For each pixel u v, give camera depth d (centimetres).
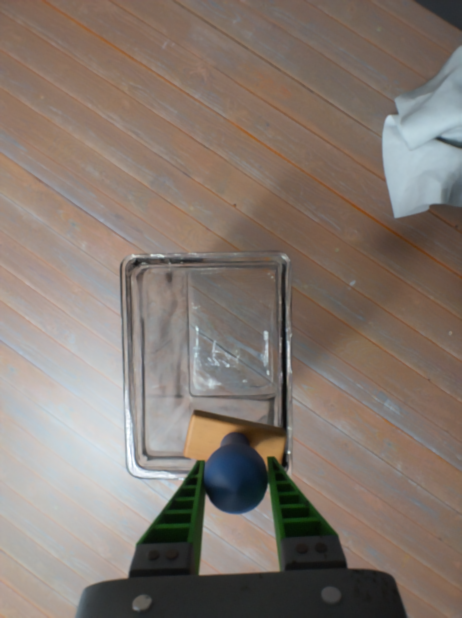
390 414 51.8
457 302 50.3
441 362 50.9
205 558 55.2
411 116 43.9
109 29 52.4
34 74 53.7
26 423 56.5
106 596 13.0
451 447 51.4
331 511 53.2
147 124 52.7
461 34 48.6
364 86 49.9
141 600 12.6
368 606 12.1
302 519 16.6
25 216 54.9
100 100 53.1
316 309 52.0
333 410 52.5
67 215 54.3
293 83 50.7
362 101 50.1
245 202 52.1
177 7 51.5
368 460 52.4
